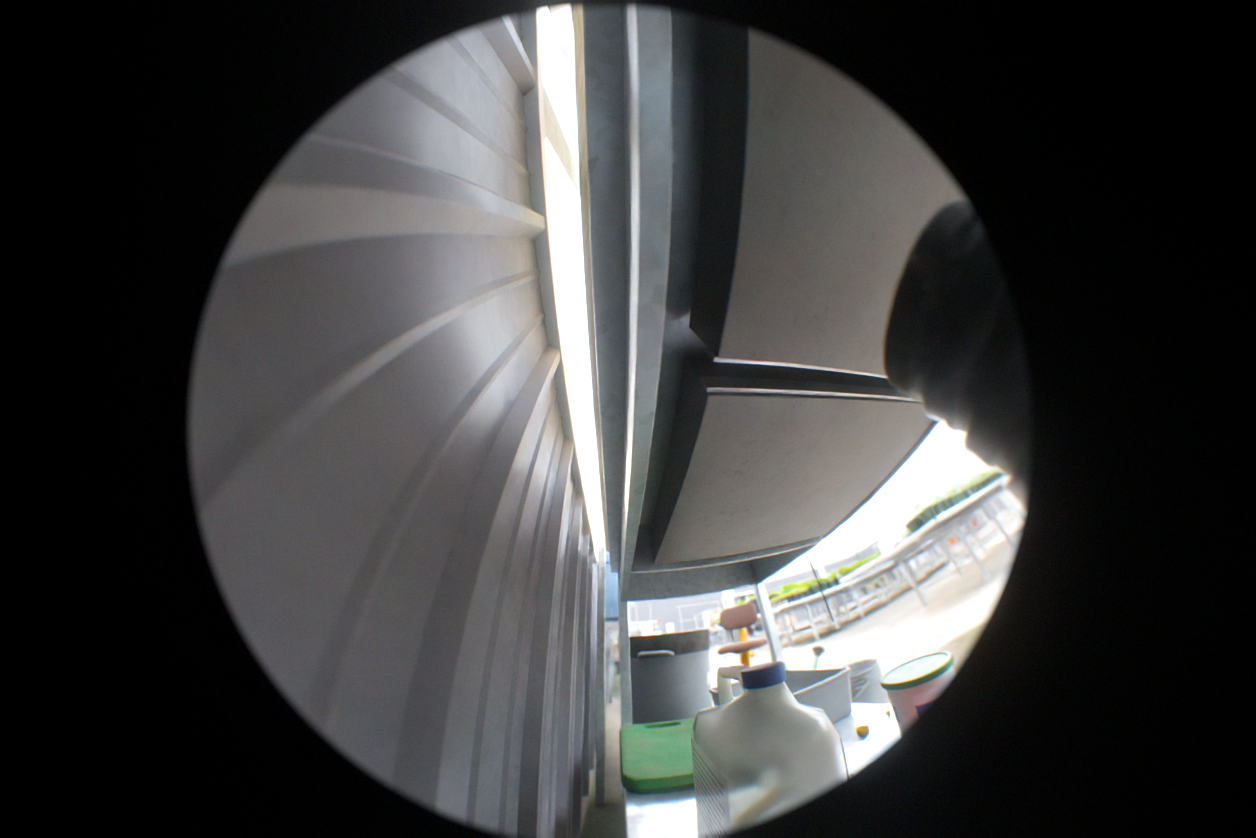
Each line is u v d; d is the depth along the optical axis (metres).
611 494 0.537
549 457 0.425
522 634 0.216
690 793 0.145
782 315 0.166
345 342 0.066
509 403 0.255
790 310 0.162
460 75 0.061
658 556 0.496
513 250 0.234
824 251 0.126
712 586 0.838
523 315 0.288
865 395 0.221
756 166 0.095
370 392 0.082
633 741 0.335
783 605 2.832
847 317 0.158
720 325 0.181
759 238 0.129
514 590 0.226
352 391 0.072
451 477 0.148
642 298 0.154
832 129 0.063
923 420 0.241
